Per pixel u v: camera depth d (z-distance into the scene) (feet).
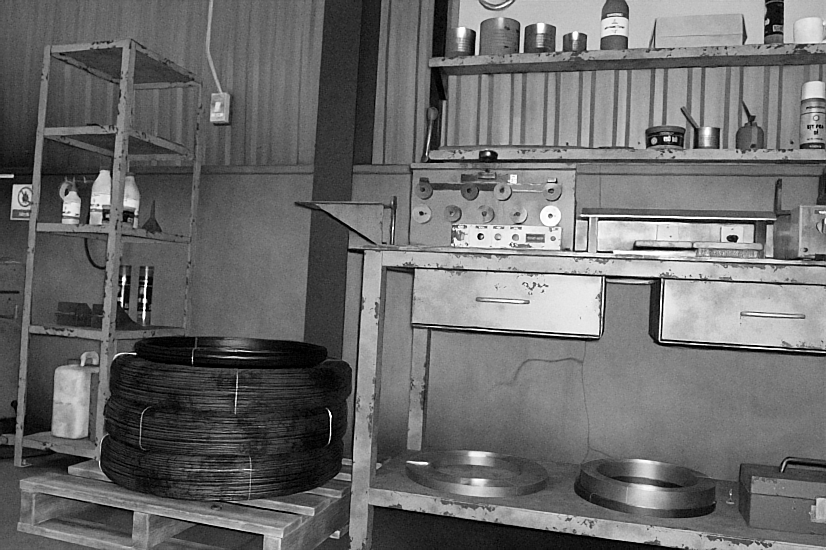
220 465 5.522
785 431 6.905
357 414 5.747
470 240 5.815
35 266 9.778
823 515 4.904
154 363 5.858
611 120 7.994
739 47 6.234
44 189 9.798
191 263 8.773
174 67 8.268
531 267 5.389
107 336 7.363
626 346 7.399
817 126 6.211
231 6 9.413
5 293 8.826
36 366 9.689
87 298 9.480
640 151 6.448
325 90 8.160
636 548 6.188
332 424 6.189
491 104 8.387
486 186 6.053
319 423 6.004
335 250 8.023
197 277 8.979
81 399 7.811
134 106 9.910
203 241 8.979
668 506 5.274
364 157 8.643
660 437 7.253
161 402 5.554
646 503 5.304
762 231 5.329
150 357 5.920
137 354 6.166
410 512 6.926
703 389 7.153
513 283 5.424
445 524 6.613
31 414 9.678
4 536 5.569
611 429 7.402
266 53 9.265
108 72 8.733
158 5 9.760
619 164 7.513
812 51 6.052
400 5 8.719
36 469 7.591
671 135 6.489
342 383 6.370
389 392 8.146
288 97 9.193
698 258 4.946
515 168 5.919
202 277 8.957
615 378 7.416
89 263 9.498
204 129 9.573
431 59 7.089
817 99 6.222
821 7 6.667
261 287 8.701
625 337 7.407
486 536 6.332
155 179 9.245
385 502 5.640
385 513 6.850
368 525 5.710
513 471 6.460
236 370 5.677
